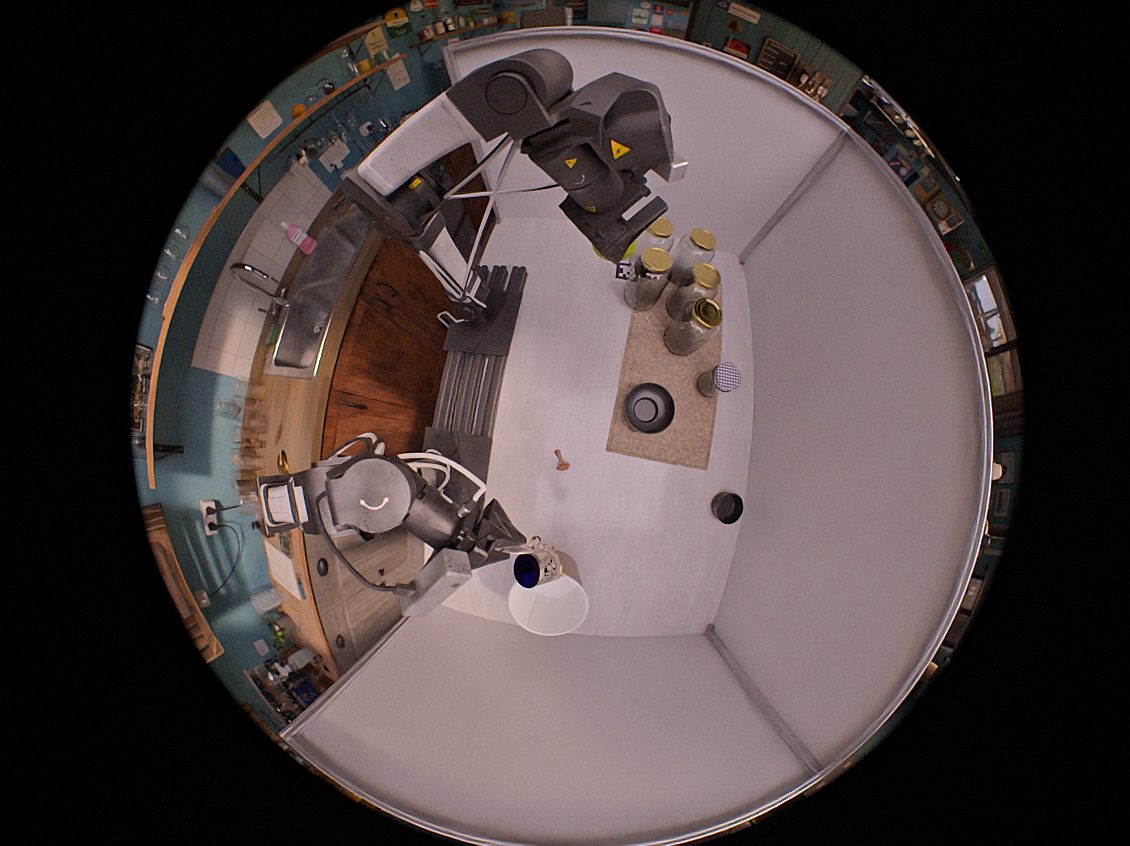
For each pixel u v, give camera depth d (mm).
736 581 526
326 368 555
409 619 433
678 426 613
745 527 562
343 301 572
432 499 217
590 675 396
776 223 478
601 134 110
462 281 393
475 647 428
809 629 250
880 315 225
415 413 1130
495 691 310
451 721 205
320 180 477
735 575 539
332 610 597
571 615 466
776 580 393
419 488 213
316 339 754
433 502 216
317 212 567
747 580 486
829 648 184
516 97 80
